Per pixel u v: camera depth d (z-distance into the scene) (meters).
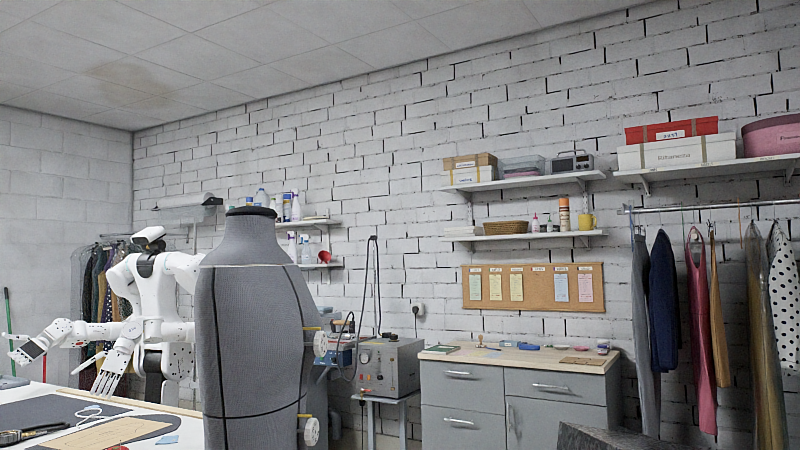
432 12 2.939
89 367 4.590
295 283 1.055
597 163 2.995
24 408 1.918
